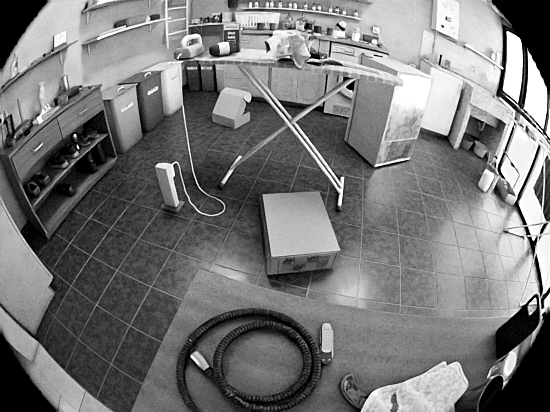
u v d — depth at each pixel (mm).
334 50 2285
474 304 1099
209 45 3115
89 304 1069
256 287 442
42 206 1476
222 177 1893
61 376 675
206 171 1942
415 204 1752
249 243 1466
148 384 289
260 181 1872
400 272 1326
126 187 1785
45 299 960
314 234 1312
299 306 416
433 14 1901
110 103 1759
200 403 280
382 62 1641
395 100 1649
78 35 1312
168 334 362
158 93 2352
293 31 2414
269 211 1421
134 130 2174
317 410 278
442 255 1399
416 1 1918
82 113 1413
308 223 1366
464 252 1405
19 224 1240
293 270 1314
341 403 284
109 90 1925
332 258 1281
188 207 1656
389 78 1145
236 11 2695
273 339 371
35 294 876
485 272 1262
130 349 939
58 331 884
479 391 167
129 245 1398
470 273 1273
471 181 2043
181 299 1184
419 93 1683
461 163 2282
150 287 1213
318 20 2557
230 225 1559
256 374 326
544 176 910
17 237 764
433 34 2136
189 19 2829
